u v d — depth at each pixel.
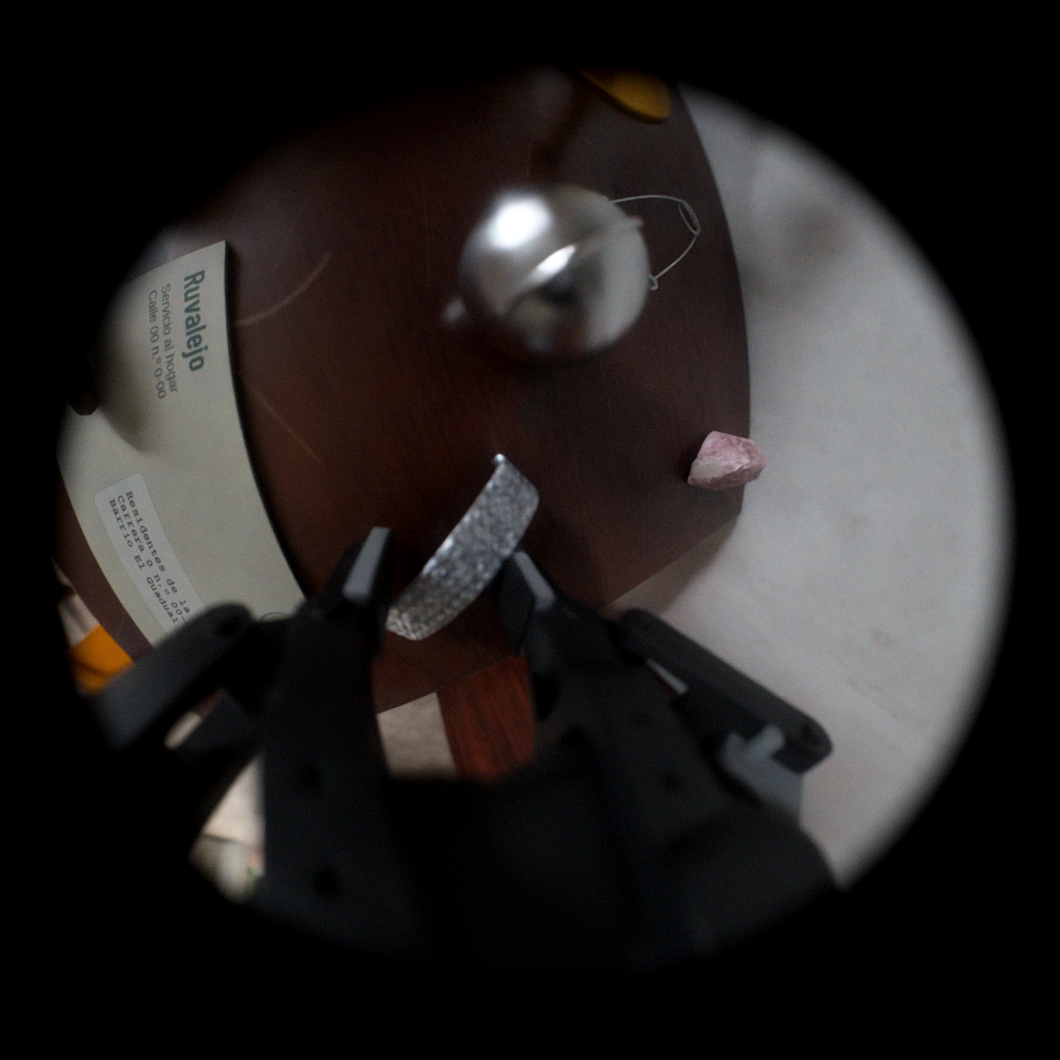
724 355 0.124
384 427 0.072
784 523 0.174
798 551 0.168
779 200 0.058
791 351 0.116
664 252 0.084
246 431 0.052
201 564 0.053
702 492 0.156
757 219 0.078
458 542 0.070
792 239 0.071
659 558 0.157
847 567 0.129
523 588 0.067
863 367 0.079
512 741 0.376
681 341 0.107
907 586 0.085
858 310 0.064
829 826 0.117
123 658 0.085
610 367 0.097
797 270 0.081
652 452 0.123
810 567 0.160
